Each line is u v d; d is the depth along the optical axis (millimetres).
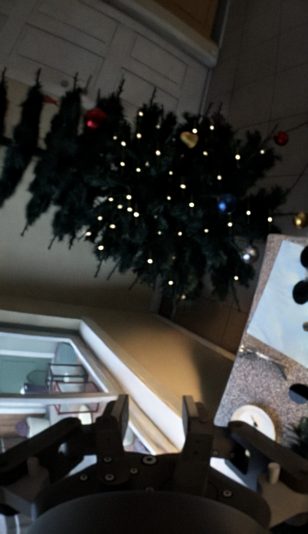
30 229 1551
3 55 1306
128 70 1756
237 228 874
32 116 707
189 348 1440
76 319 1463
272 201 936
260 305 592
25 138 686
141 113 978
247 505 68
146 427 780
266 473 91
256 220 1004
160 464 95
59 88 1465
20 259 1547
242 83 1758
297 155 1324
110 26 1608
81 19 1491
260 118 1580
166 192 1088
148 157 914
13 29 1288
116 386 1006
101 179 732
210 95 2065
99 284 1851
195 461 89
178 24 1801
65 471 111
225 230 914
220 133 1043
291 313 523
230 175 931
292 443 220
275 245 587
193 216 845
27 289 1597
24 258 1559
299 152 1314
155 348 1314
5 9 1222
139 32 1730
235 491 76
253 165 1049
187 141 767
